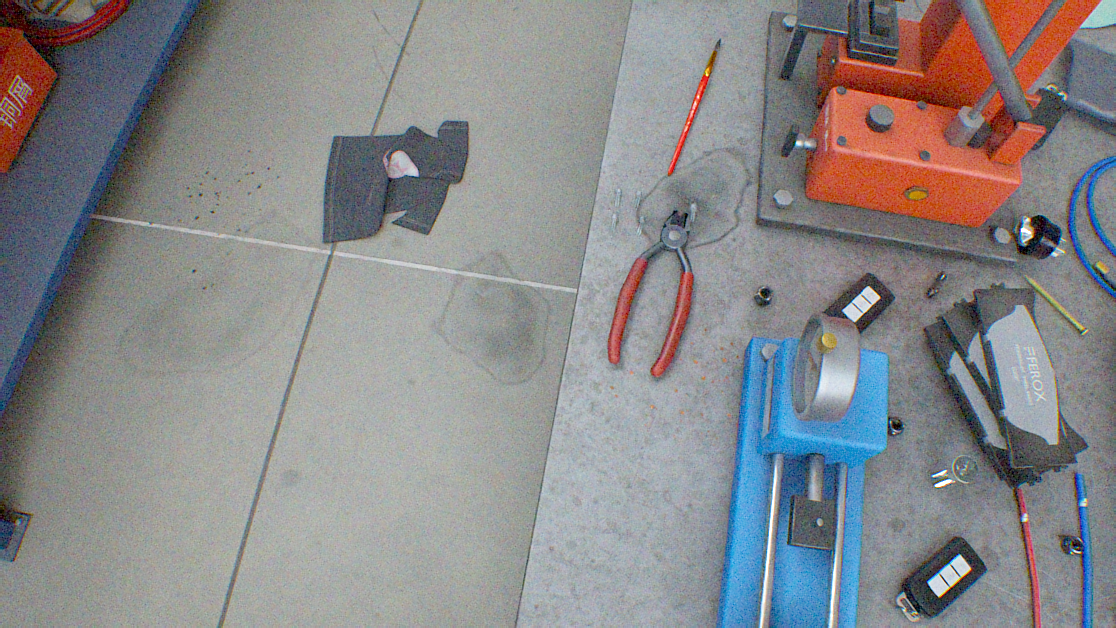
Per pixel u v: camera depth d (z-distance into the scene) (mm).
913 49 658
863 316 634
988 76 630
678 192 695
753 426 579
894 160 598
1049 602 554
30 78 1479
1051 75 764
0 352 1325
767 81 732
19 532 1360
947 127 610
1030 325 560
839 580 515
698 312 649
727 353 634
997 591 557
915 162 596
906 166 600
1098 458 599
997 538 574
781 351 537
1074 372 630
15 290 1376
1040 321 649
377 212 1620
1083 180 704
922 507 584
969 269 669
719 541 574
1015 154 581
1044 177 711
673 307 650
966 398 571
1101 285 661
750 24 779
